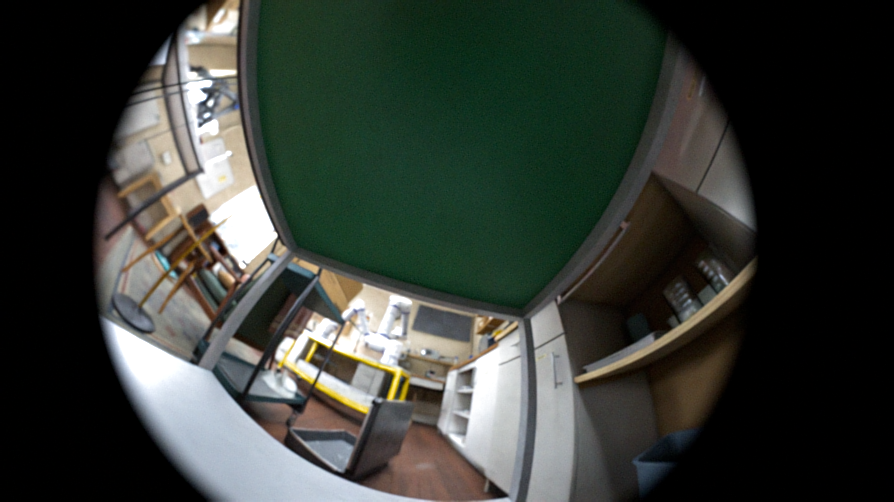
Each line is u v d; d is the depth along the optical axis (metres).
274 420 0.346
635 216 0.231
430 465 0.467
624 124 0.102
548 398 0.317
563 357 0.352
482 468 0.403
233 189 1.494
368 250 0.448
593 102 0.111
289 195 0.379
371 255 0.459
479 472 0.382
